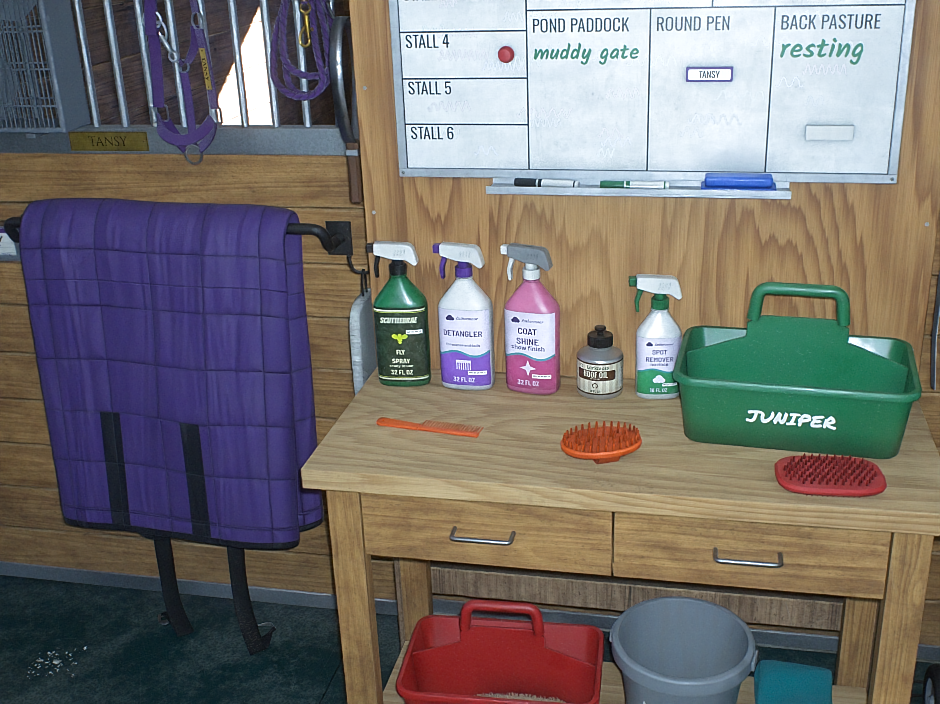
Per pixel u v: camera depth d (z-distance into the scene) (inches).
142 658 108.46
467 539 71.83
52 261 95.72
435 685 88.26
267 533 99.90
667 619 86.91
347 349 101.51
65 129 94.06
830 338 73.07
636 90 75.65
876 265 77.21
